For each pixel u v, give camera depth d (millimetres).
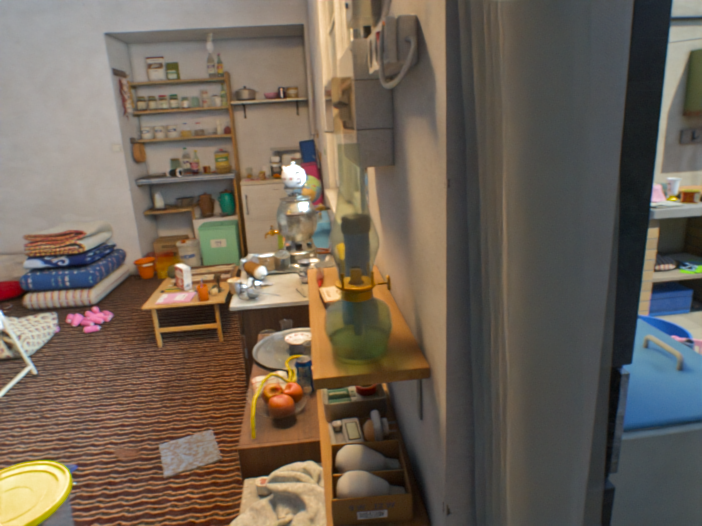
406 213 757
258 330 2219
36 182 4603
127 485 1988
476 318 581
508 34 376
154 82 4866
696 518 927
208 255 4988
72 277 3984
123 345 3312
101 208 4732
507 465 490
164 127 5198
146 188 5218
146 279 4761
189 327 3241
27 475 1516
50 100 4423
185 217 5479
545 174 418
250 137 5318
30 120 4451
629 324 607
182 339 3361
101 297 4177
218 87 5145
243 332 2216
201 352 3152
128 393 2697
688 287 3589
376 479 775
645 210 567
